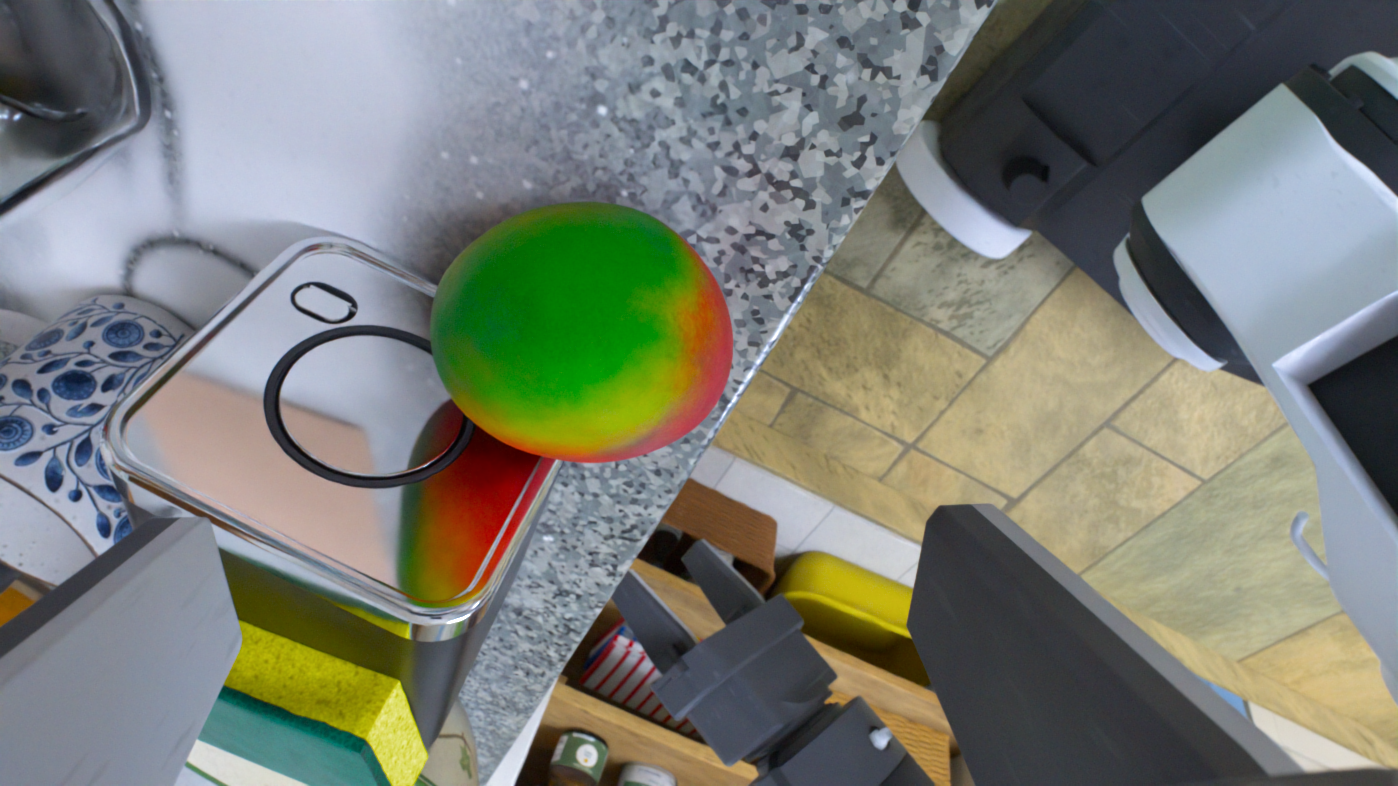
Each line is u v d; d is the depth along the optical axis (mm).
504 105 198
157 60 213
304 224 242
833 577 1445
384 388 213
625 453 176
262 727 201
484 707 464
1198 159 465
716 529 1388
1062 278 1116
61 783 63
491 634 396
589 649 1402
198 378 193
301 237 246
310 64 202
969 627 86
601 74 186
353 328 221
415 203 226
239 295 211
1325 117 395
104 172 248
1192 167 466
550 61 186
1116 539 1429
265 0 191
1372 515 370
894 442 1417
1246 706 1485
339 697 201
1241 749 52
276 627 206
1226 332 456
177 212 252
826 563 1468
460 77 194
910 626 104
